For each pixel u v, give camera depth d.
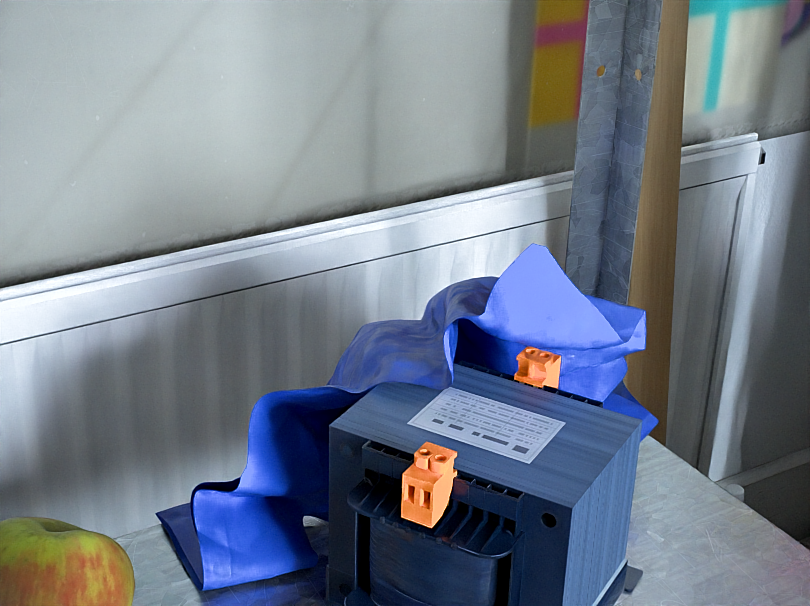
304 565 0.665
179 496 0.964
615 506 0.603
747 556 0.691
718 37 1.160
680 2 0.899
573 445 0.586
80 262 0.918
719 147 1.130
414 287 1.006
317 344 0.983
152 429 0.936
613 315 0.679
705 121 1.194
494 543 0.554
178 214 0.944
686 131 1.186
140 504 0.951
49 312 0.848
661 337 1.000
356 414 0.604
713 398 1.259
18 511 0.904
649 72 0.729
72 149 0.882
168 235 0.947
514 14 1.032
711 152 1.123
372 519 0.585
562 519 0.548
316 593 0.654
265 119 0.951
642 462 0.768
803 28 1.213
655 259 0.969
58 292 0.849
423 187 1.053
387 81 0.994
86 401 0.893
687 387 1.237
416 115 1.021
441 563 0.567
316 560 0.669
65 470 0.910
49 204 0.889
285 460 0.654
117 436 0.916
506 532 0.558
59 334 0.860
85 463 0.909
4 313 0.832
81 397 0.886
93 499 0.926
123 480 0.932
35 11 0.832
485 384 0.633
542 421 0.603
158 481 0.955
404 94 1.007
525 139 1.089
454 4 0.998
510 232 1.034
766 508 1.470
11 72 0.839
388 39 0.979
